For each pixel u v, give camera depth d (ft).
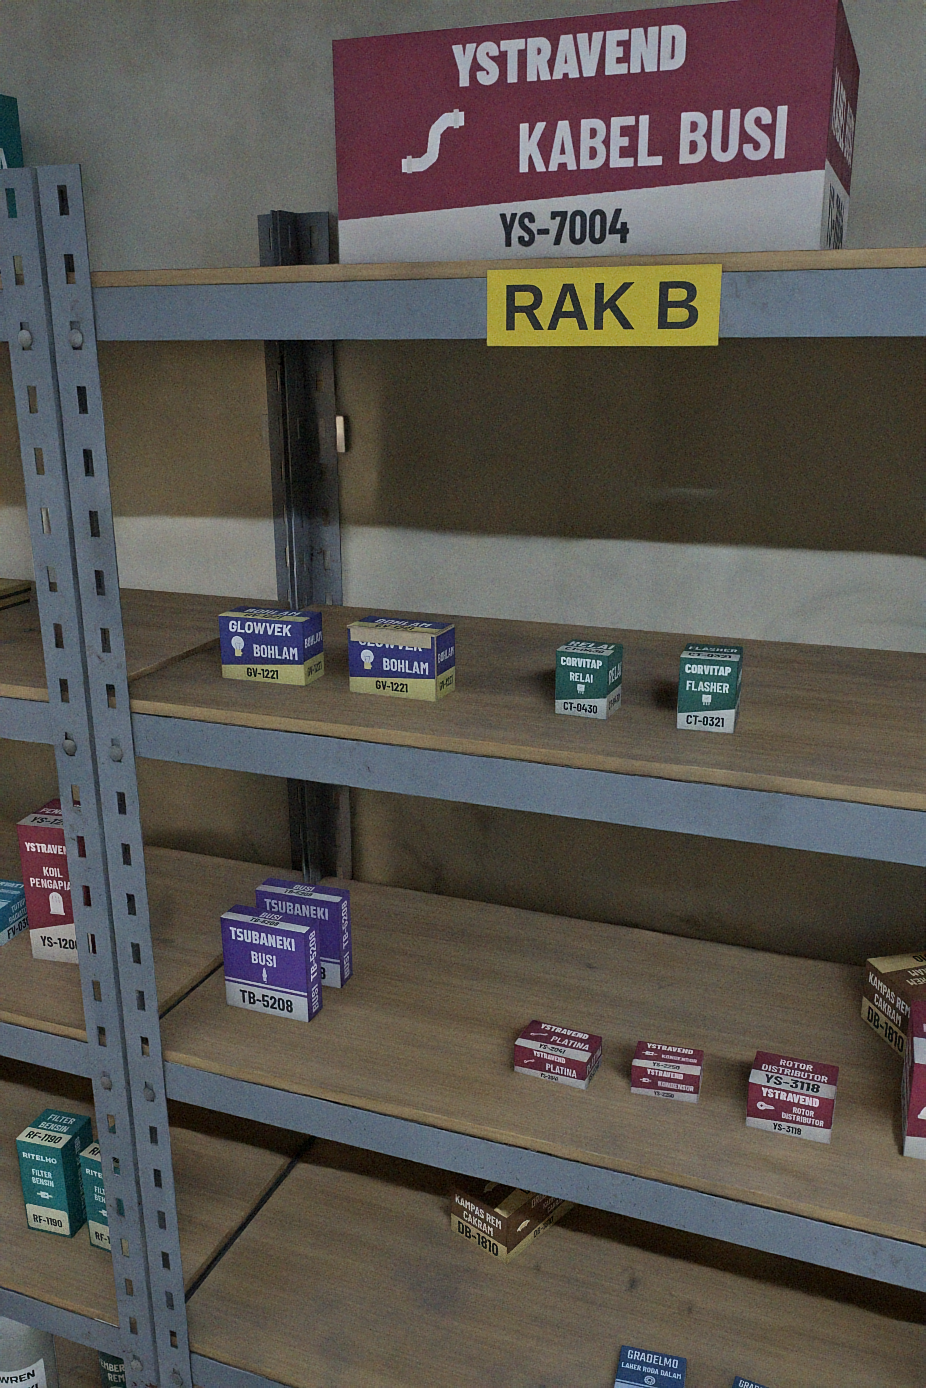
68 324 3.128
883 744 2.998
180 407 4.654
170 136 4.357
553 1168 3.321
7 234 3.120
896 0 3.429
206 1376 4.098
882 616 3.913
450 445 4.294
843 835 2.759
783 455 3.887
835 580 3.936
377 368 4.314
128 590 4.879
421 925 4.532
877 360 3.708
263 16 4.110
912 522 3.800
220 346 4.519
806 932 4.313
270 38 4.122
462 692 3.457
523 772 3.015
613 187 2.773
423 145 2.898
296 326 2.904
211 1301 4.264
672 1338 4.094
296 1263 4.436
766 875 4.308
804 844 2.799
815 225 2.649
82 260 3.060
